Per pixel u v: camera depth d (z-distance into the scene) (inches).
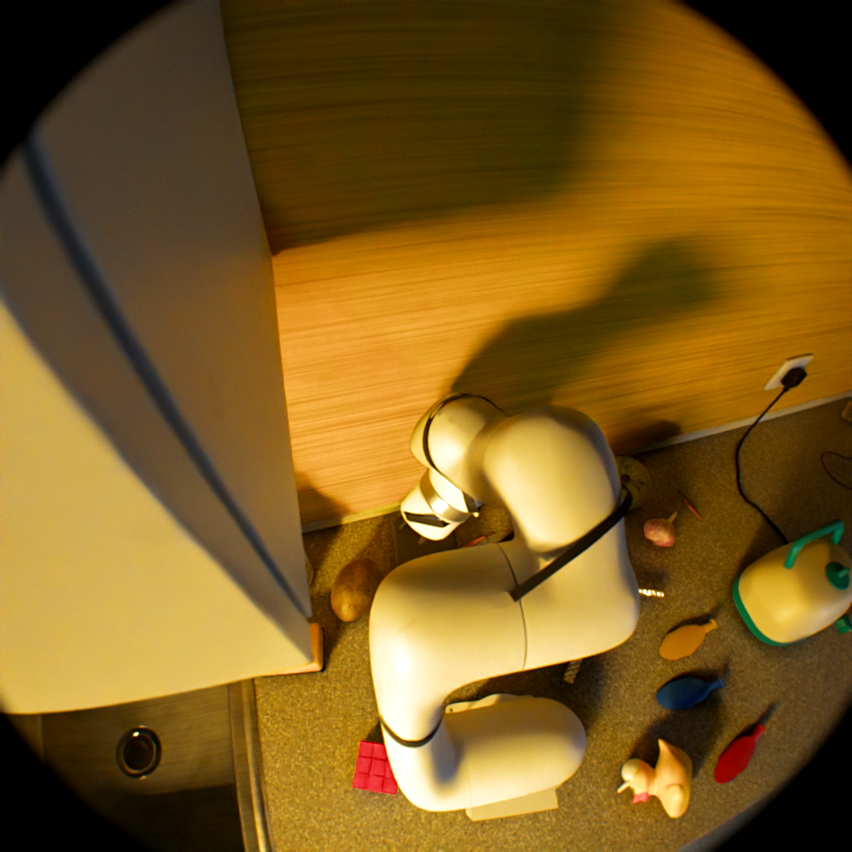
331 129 12.20
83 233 2.09
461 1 10.31
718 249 20.01
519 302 19.50
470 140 13.50
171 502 2.86
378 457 25.90
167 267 3.45
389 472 27.51
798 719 22.73
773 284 23.19
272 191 13.13
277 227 14.07
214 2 7.78
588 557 9.84
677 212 17.72
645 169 15.77
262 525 5.26
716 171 16.48
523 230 16.67
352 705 23.75
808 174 17.43
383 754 20.54
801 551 24.75
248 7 9.19
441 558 10.66
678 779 19.14
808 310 26.23
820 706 23.02
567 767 13.60
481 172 14.45
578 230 17.29
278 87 10.94
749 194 17.76
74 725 26.99
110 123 2.51
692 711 23.55
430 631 9.41
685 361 26.87
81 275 2.22
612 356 24.43
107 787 24.77
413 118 12.55
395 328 18.76
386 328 18.62
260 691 23.95
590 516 9.94
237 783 20.95
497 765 13.34
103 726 27.26
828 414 38.37
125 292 2.56
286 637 5.65
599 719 23.45
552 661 10.07
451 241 16.25
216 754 26.98
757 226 19.40
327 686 24.30
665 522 29.13
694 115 14.34
